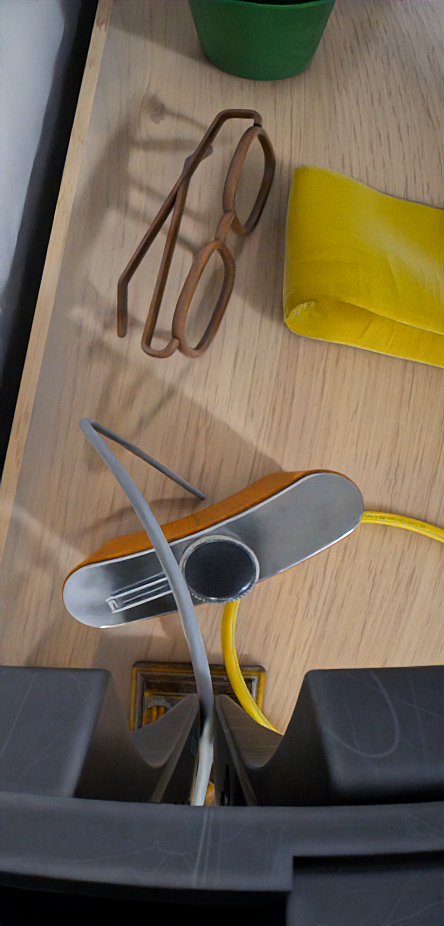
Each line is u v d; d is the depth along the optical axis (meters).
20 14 0.203
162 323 0.251
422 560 0.229
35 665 0.284
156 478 0.259
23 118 0.244
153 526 0.135
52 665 0.282
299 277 0.209
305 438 0.239
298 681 0.249
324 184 0.204
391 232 0.204
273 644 0.251
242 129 0.228
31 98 0.245
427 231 0.204
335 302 0.221
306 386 0.237
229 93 0.227
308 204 0.206
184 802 0.100
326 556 0.242
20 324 0.316
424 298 0.190
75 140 0.251
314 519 0.159
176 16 0.226
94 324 0.260
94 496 0.268
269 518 0.163
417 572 0.230
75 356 0.264
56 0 0.233
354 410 0.232
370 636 0.239
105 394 0.262
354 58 0.204
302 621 0.247
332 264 0.199
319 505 0.158
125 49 0.237
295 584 0.246
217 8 0.171
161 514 0.260
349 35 0.202
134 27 0.233
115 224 0.252
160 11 0.227
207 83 0.229
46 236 0.321
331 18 0.202
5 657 0.288
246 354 0.243
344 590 0.240
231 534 0.166
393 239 0.202
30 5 0.209
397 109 0.204
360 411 0.231
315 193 0.205
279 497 0.161
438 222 0.202
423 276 0.194
